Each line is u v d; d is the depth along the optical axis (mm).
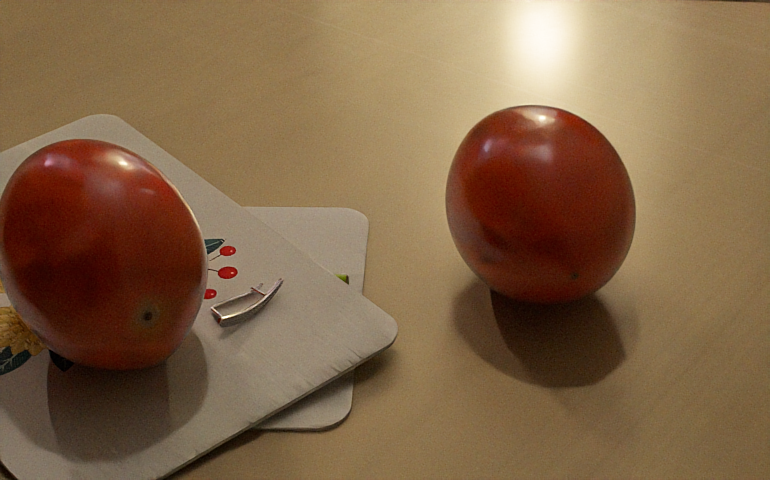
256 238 432
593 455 366
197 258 374
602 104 521
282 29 576
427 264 438
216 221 439
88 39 571
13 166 463
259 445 371
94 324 363
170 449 365
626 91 529
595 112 516
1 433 370
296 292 413
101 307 361
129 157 380
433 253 443
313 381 384
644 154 491
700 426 375
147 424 372
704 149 494
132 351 370
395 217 460
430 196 470
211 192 451
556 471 362
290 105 523
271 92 532
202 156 494
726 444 369
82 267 360
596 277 393
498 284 401
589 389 388
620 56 553
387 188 475
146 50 562
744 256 440
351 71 545
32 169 379
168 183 381
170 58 556
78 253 360
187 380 385
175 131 508
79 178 369
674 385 389
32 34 575
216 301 410
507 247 391
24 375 387
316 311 406
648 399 384
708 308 418
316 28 577
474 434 373
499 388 389
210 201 447
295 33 573
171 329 373
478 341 406
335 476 361
